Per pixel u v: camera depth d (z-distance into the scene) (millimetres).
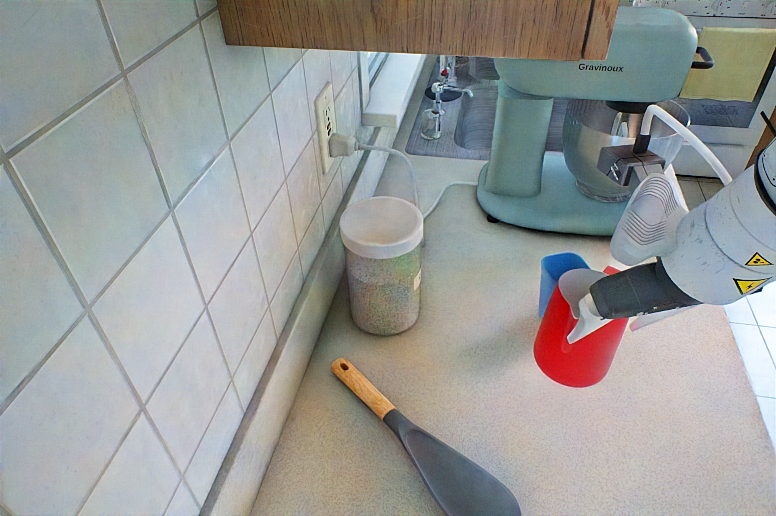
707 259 393
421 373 766
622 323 578
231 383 564
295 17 449
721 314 835
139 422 410
